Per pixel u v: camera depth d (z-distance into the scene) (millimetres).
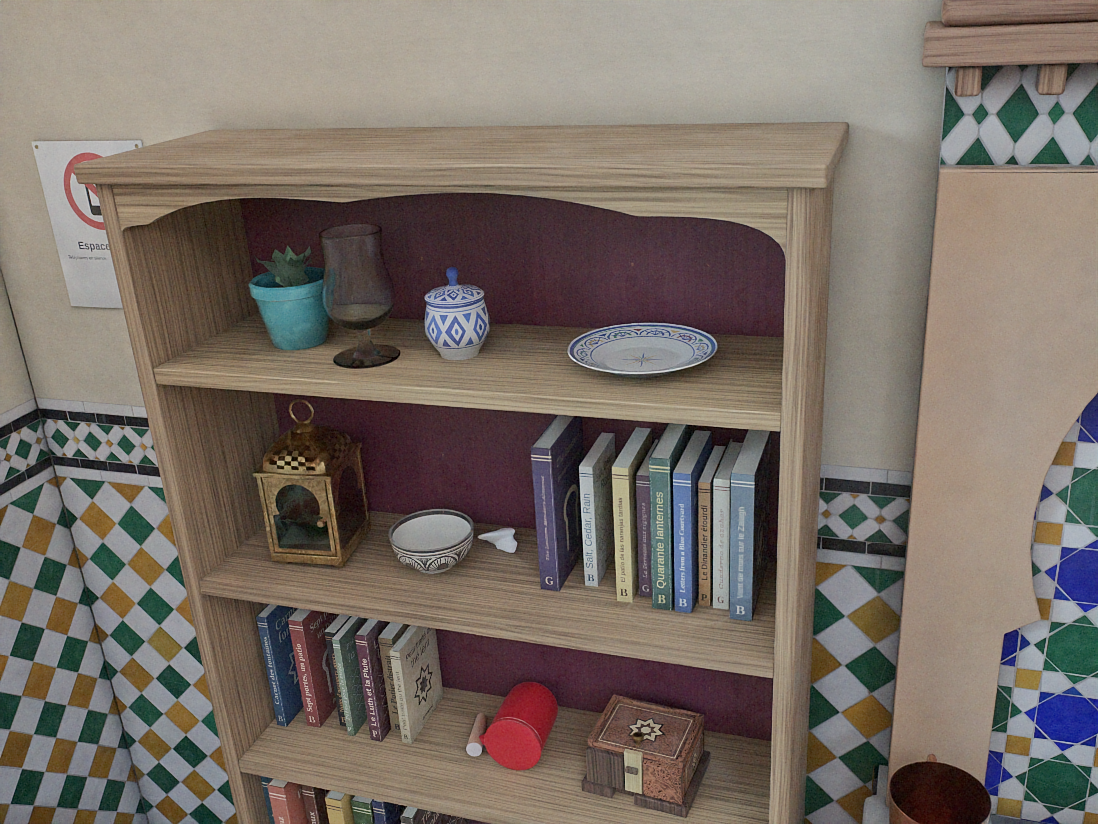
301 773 1591
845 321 1330
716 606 1362
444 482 1603
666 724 1521
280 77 1445
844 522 1438
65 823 1969
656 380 1234
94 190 1609
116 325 1705
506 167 1096
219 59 1463
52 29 1528
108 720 2057
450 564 1457
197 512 1485
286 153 1251
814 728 1583
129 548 1895
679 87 1282
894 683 1494
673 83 1283
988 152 1112
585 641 1325
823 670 1537
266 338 1464
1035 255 1114
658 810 1477
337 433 1631
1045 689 1329
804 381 1100
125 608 1961
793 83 1240
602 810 1486
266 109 1470
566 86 1325
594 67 1305
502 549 1523
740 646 1285
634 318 1402
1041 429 1183
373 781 1566
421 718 1665
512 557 1511
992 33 1023
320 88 1433
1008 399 1181
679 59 1270
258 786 1684
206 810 2117
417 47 1367
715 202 1058
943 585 1293
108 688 2051
